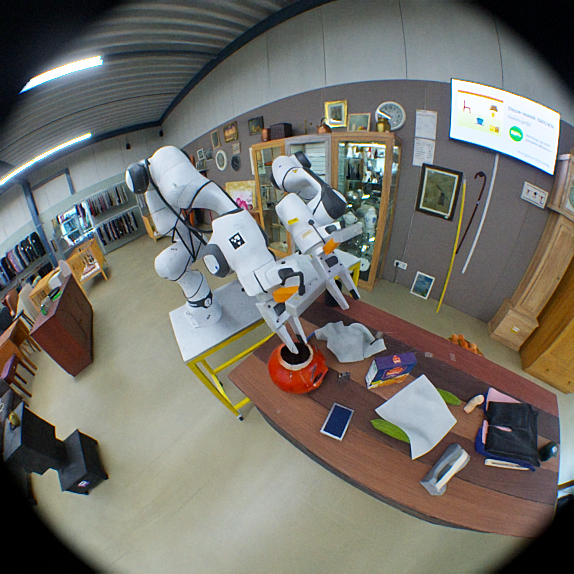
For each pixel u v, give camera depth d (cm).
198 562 31.3
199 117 297.7
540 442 19.0
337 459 38.4
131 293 251.6
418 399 48.0
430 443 36.2
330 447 41.3
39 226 212.0
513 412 31.3
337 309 84.0
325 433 43.9
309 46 114.9
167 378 141.0
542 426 22.6
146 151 433.8
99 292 263.7
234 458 95.1
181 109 314.7
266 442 105.3
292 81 161.9
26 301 133.0
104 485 51.6
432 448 35.5
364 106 138.7
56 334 98.5
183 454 92.1
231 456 96.0
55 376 110.9
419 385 49.6
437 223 164.3
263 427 113.9
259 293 37.6
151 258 356.6
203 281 72.7
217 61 172.8
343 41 94.5
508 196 96.2
